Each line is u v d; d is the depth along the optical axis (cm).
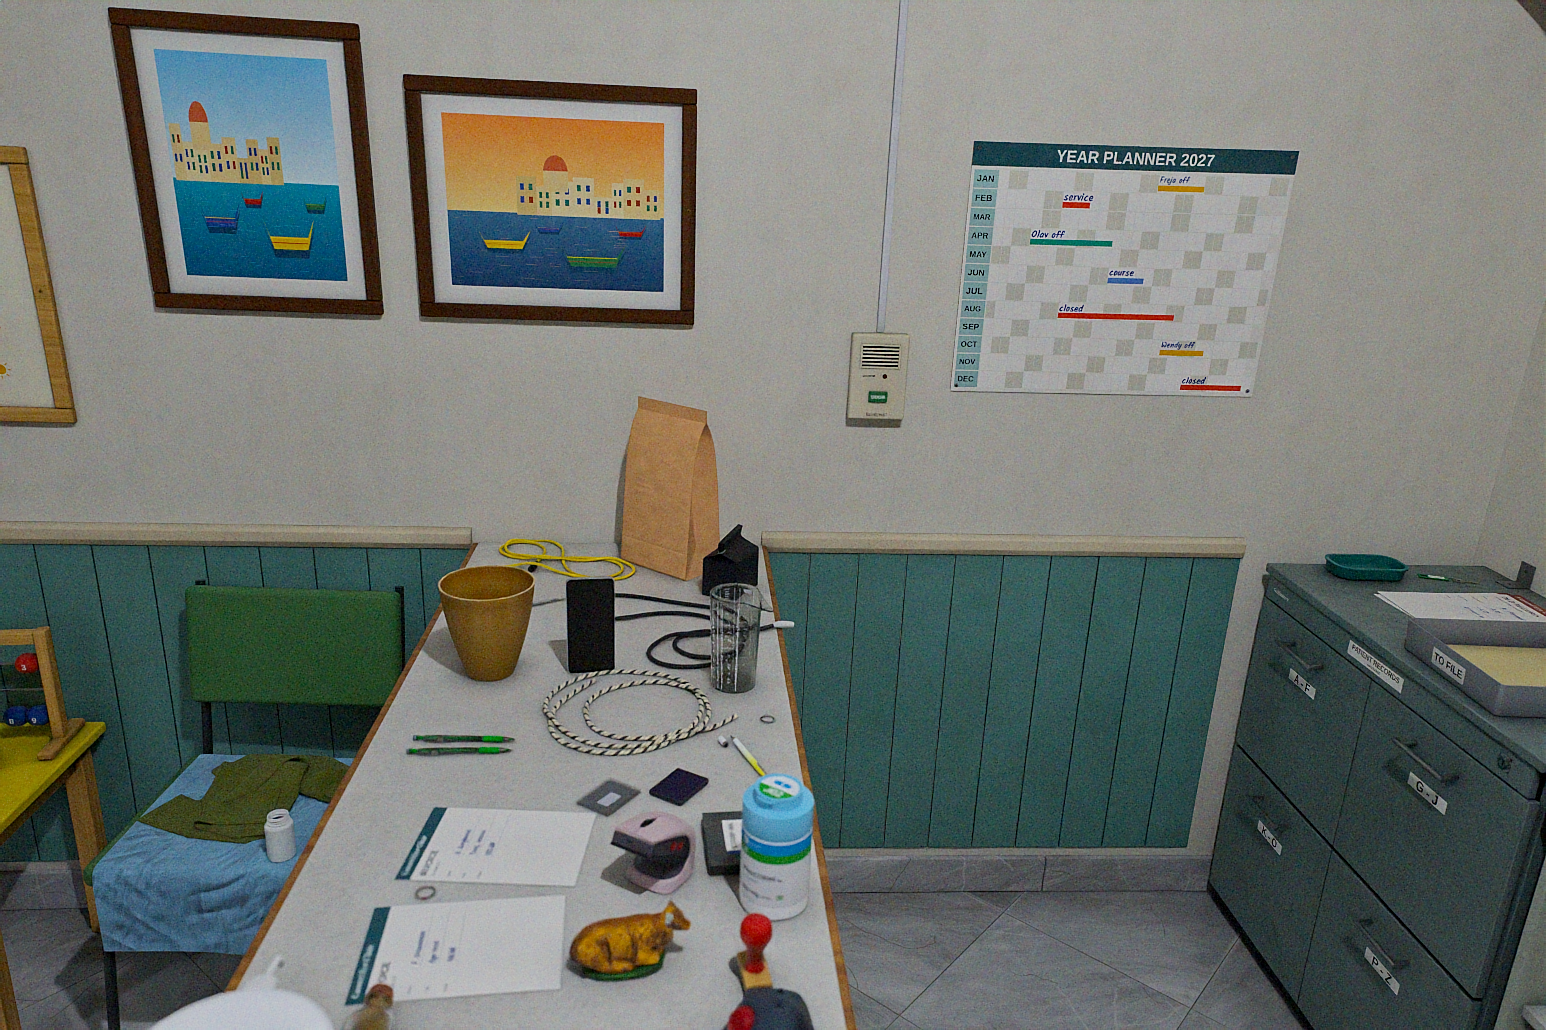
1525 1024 179.4
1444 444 247.1
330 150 211.0
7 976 215.8
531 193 215.8
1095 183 222.9
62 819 253.7
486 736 158.9
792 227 222.1
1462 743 188.1
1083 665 259.0
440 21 205.8
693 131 213.0
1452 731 190.5
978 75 215.1
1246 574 254.5
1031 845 274.3
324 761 232.5
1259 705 252.5
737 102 213.7
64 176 210.4
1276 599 245.8
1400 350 239.3
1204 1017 240.5
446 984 113.9
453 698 171.1
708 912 125.8
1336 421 243.6
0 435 225.3
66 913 259.0
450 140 211.7
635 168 215.6
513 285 221.3
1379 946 204.6
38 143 208.3
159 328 220.5
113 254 215.4
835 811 267.3
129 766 251.1
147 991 236.8
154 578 236.5
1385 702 208.1
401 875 130.1
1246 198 225.9
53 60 204.0
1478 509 252.9
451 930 121.5
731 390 232.2
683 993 113.9
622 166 215.3
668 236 220.2
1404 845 202.7
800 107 214.8
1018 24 212.6
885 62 213.2
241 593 227.7
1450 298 236.2
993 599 251.5
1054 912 270.8
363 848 134.9
